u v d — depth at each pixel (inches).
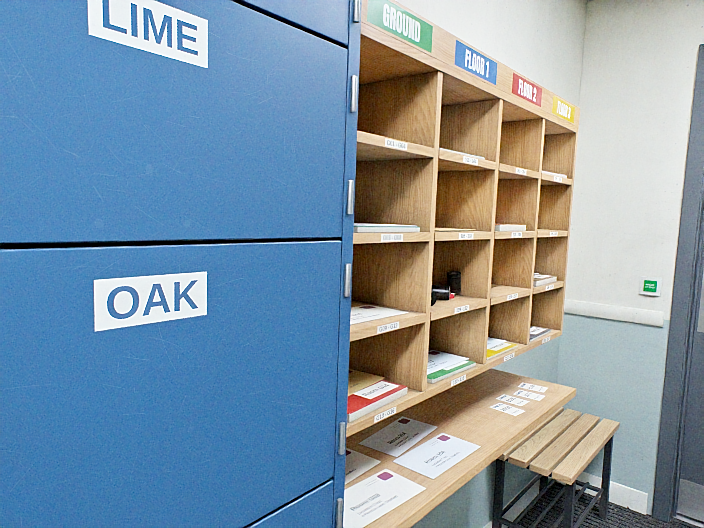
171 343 17.61
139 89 15.95
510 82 49.78
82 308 15.24
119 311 16.09
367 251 45.67
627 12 95.18
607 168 98.64
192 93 17.35
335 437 25.03
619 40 96.24
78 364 15.31
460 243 52.28
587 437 88.41
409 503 39.69
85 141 14.88
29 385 14.36
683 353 91.86
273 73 19.94
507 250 60.94
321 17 21.64
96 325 15.59
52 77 14.09
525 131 58.79
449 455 47.69
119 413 16.43
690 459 95.92
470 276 51.75
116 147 15.57
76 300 15.09
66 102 14.41
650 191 94.24
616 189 97.83
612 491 100.86
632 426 98.37
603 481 94.75
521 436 54.34
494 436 52.39
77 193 14.84
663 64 91.96
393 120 43.08
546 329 67.54
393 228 38.06
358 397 38.95
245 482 20.78
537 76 84.54
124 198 15.90
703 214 91.50
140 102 16.01
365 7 32.61
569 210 67.05
